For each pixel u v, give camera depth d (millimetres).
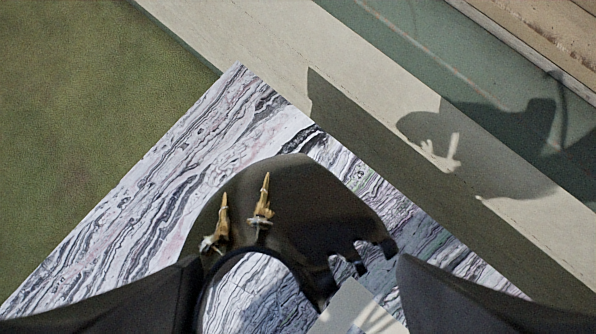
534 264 676
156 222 472
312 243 141
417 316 121
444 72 366
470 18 373
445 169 645
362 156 875
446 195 710
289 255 133
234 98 504
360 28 406
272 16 627
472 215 699
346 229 145
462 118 496
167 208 475
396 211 468
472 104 375
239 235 151
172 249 464
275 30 655
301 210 158
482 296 87
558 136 341
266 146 489
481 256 838
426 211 860
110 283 457
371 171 479
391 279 451
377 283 450
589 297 632
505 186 540
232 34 823
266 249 130
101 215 475
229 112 500
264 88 506
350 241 140
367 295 448
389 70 525
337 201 161
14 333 54
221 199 191
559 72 349
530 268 697
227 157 487
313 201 163
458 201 696
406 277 132
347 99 696
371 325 441
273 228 149
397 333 438
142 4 1183
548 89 351
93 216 475
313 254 138
